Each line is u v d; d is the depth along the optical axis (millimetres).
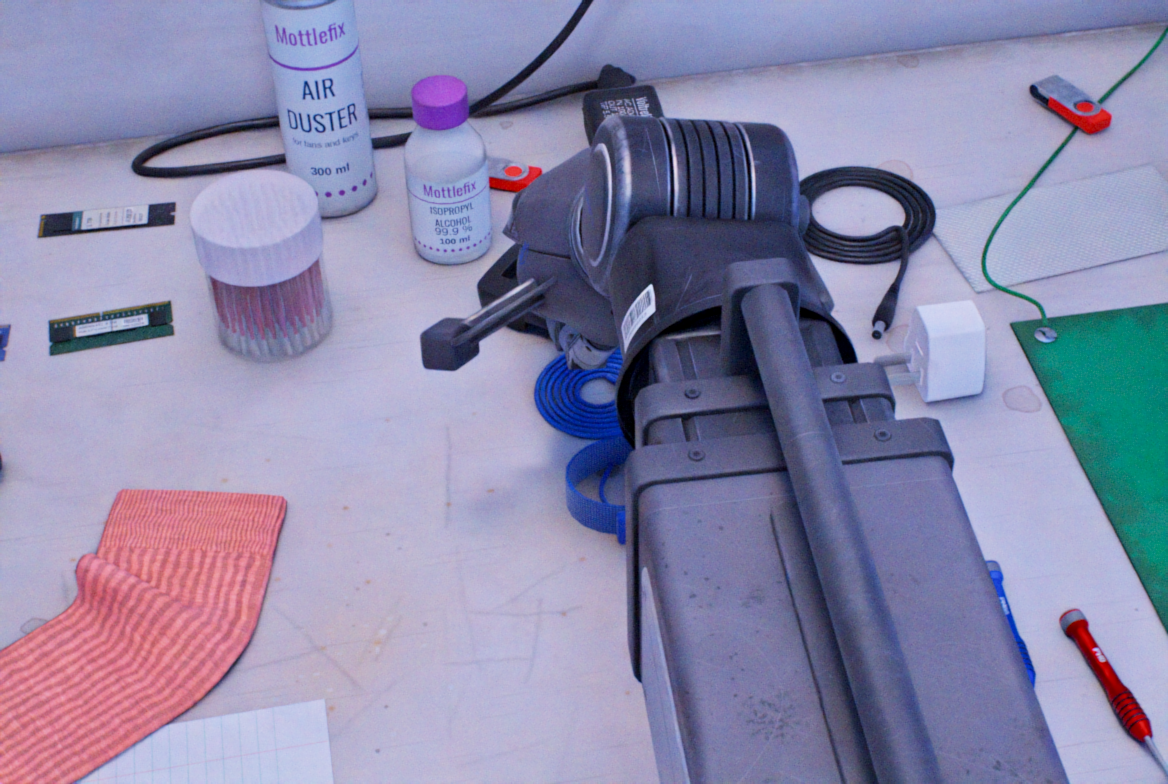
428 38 1144
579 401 965
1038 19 1208
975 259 1041
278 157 1127
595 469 927
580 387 973
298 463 939
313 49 1009
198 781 797
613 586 873
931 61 1195
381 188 1110
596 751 803
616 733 810
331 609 867
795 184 676
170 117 1153
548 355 995
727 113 1158
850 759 456
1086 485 912
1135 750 796
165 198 1109
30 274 1058
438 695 828
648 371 618
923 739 429
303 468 936
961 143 1127
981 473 921
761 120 1151
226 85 1144
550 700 824
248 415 966
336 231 1080
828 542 475
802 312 611
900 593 499
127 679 833
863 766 454
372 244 1070
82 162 1138
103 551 891
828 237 1057
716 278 614
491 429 954
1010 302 1016
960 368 942
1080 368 972
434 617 862
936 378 944
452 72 1164
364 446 947
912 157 1118
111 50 1115
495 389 976
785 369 523
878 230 1067
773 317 539
